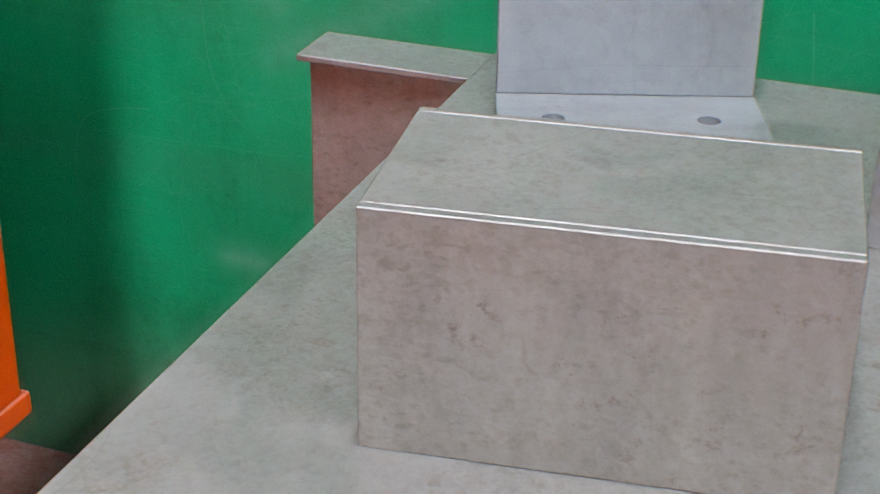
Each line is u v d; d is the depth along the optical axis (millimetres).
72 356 1144
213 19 985
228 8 978
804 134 702
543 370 447
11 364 953
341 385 504
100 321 1120
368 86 822
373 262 445
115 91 1034
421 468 463
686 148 479
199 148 1028
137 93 1029
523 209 438
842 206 442
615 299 432
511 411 455
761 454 443
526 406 454
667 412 444
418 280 444
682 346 434
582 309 436
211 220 1049
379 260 444
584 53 721
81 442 1176
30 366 1163
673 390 440
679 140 485
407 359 456
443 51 816
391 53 812
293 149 1002
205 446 472
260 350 524
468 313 445
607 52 721
